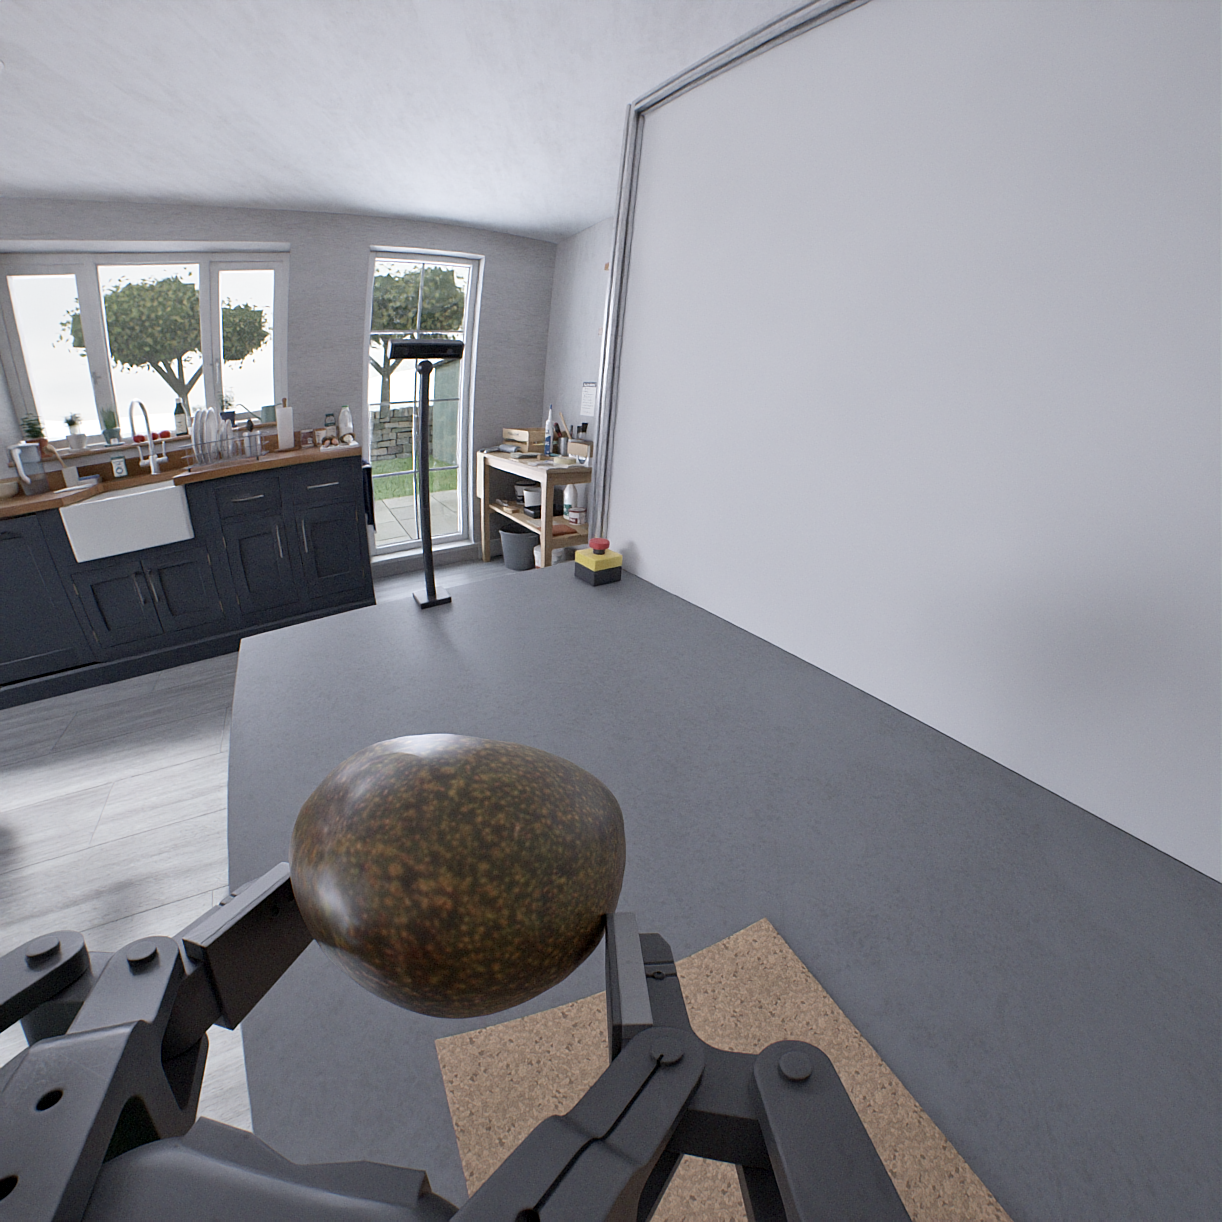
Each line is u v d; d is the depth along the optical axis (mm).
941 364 413
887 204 379
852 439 538
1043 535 373
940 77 260
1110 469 297
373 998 196
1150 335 228
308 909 57
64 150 546
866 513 551
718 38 646
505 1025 199
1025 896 274
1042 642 394
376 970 53
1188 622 257
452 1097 151
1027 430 359
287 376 1792
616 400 873
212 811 903
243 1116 347
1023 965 216
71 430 1128
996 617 438
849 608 603
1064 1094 129
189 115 633
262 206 1269
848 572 593
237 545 1548
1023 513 387
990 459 403
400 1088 150
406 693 516
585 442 2381
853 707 571
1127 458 280
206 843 807
